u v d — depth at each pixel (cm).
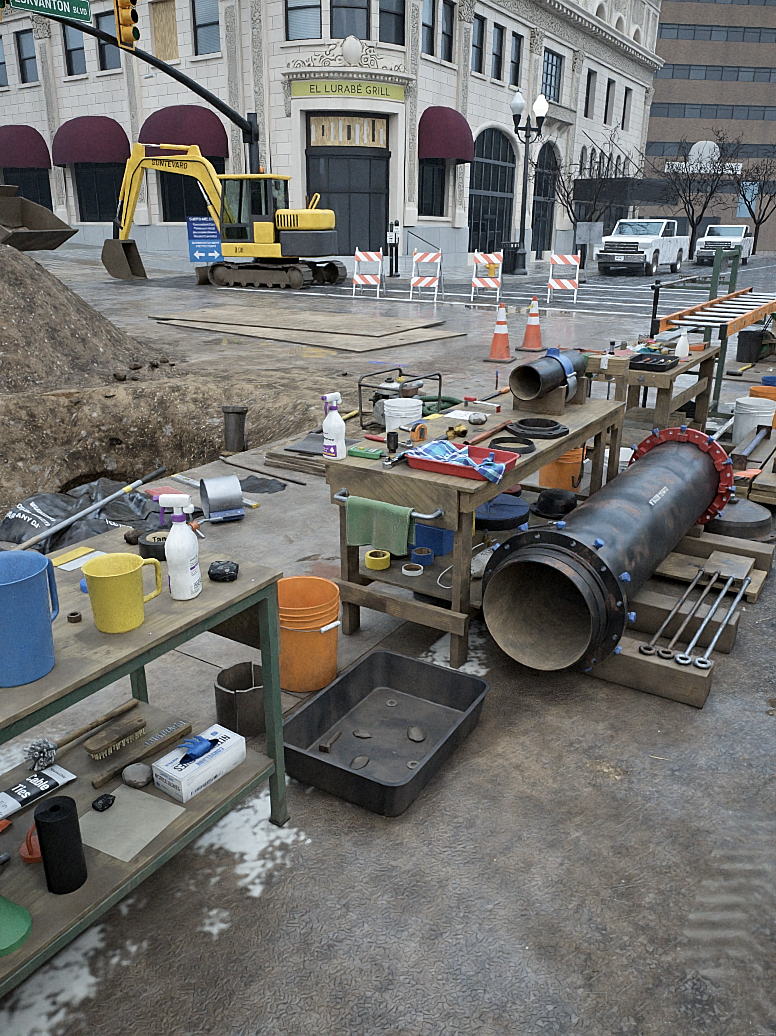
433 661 335.5
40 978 195.5
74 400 847.0
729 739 286.0
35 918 182.6
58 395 842.9
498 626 314.0
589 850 235.7
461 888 222.2
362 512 312.6
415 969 198.2
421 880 224.8
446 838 240.0
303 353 1088.0
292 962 200.0
